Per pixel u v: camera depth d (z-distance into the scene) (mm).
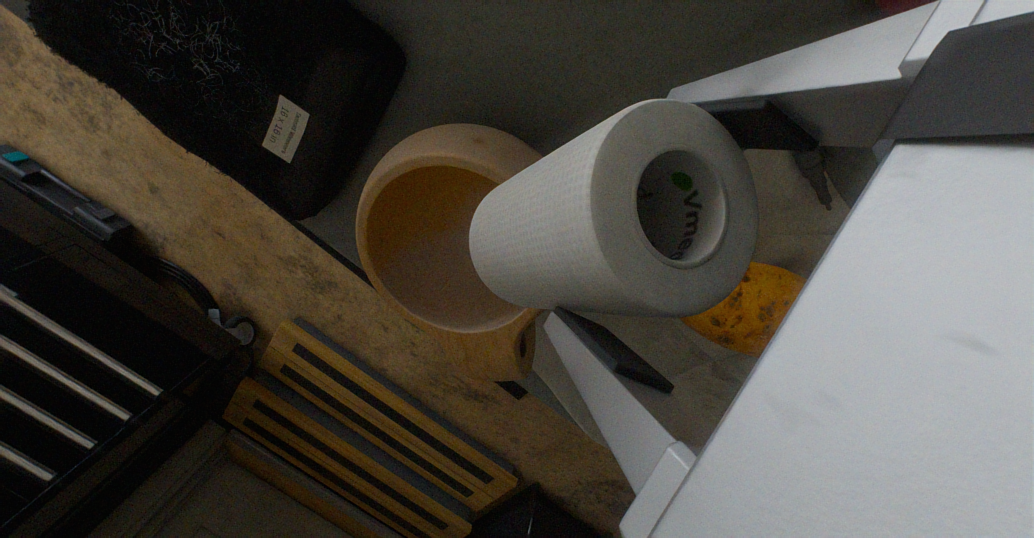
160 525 1539
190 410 1534
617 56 222
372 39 219
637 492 69
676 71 220
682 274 89
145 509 1440
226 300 1655
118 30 239
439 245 270
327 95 232
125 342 1303
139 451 1344
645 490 64
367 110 250
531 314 215
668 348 298
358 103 236
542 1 218
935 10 55
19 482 1005
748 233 96
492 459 1712
